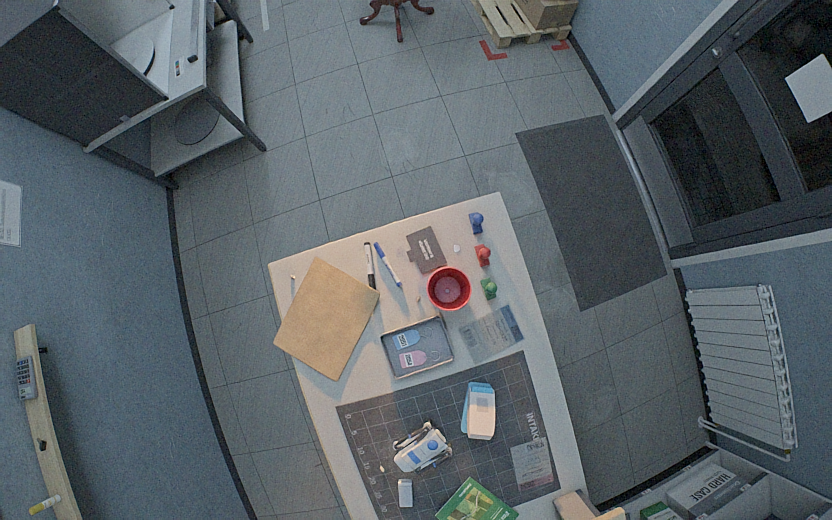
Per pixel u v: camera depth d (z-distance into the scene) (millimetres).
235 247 1822
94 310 1076
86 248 1104
